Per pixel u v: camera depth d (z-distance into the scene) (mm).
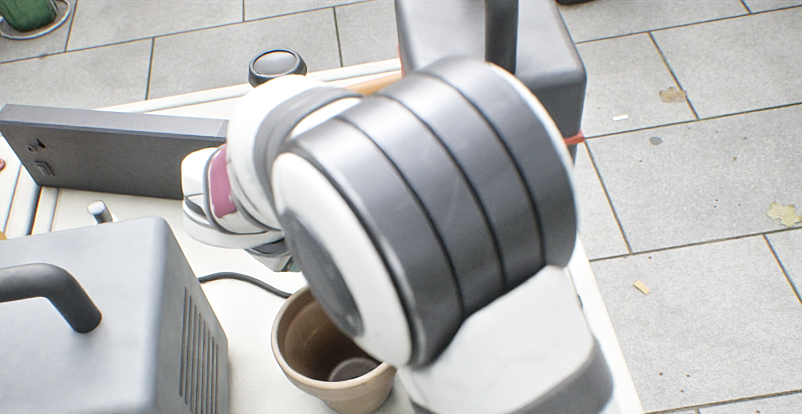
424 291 170
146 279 513
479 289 179
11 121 784
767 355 1449
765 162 1744
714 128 1827
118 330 488
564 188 179
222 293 745
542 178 176
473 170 170
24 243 546
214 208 385
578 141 387
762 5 2087
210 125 742
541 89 358
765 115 1834
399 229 165
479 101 176
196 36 2318
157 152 767
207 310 627
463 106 175
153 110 936
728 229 1641
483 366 185
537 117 176
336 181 167
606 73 1994
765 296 1529
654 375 1452
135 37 2353
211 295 745
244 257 769
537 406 188
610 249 1645
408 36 389
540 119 176
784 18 2044
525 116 175
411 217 166
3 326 502
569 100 365
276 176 192
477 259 174
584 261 717
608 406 202
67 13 2466
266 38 2268
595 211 1715
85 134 770
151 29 2370
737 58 1969
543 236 182
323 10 2322
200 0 2437
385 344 186
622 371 643
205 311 620
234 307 732
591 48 2063
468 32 382
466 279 175
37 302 511
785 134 1789
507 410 190
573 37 2101
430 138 171
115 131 757
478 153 171
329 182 172
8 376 477
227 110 914
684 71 1963
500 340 183
